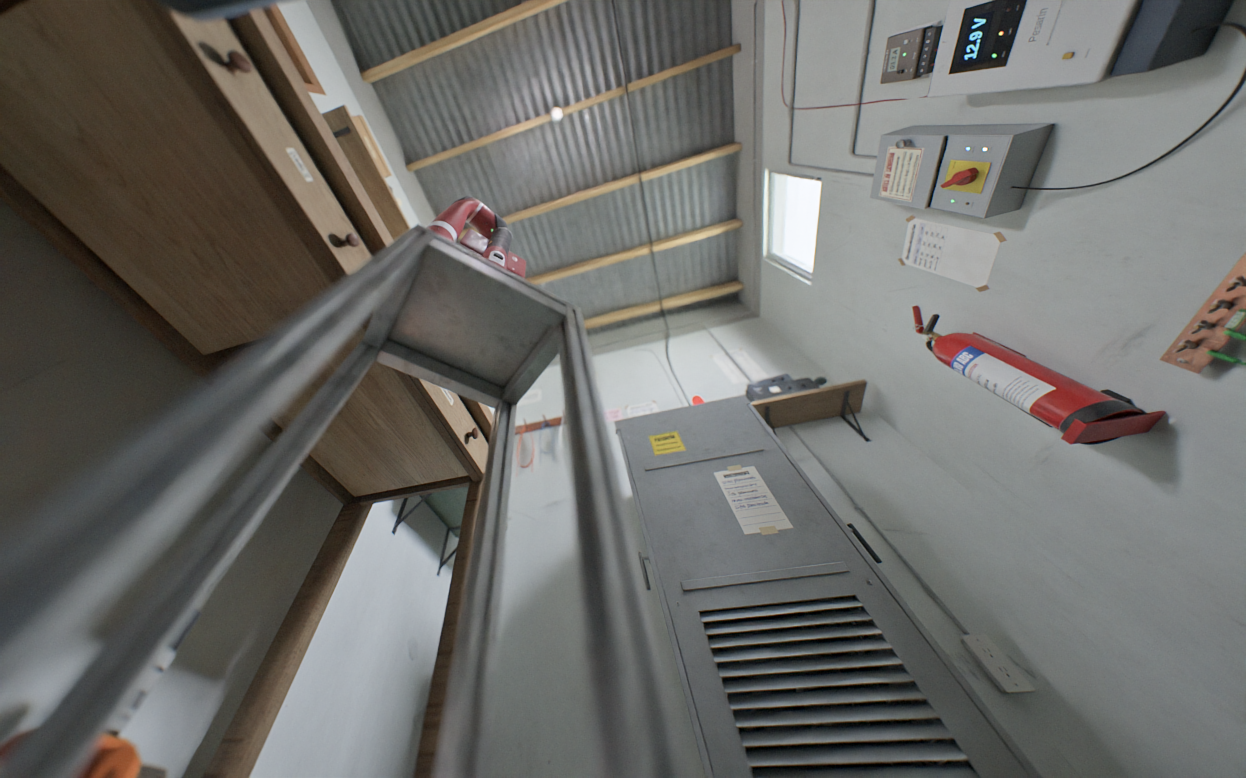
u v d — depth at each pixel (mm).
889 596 796
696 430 1324
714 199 2457
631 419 1466
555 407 2447
